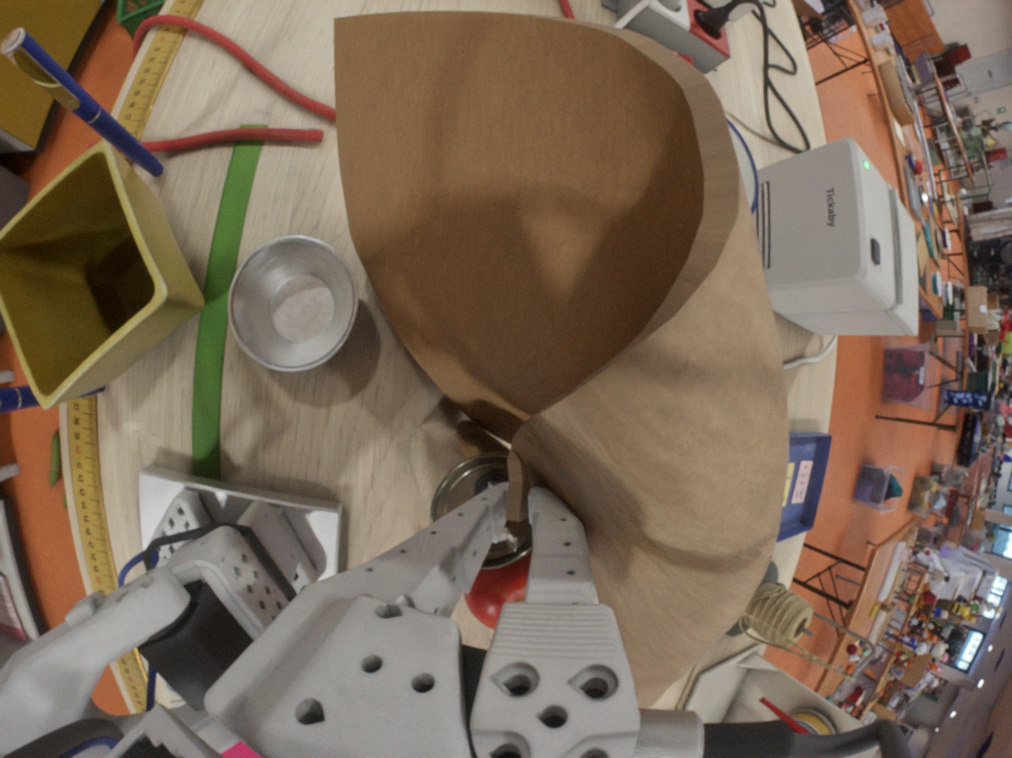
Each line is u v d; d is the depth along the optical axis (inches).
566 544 3.35
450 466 5.83
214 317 7.38
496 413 6.99
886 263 8.46
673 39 10.62
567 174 3.24
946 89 112.90
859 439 87.59
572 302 4.10
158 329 5.15
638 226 2.98
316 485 8.49
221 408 7.59
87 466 6.14
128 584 2.96
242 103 7.00
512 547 5.57
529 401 5.74
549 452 3.35
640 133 2.39
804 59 15.45
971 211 226.73
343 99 4.77
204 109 6.64
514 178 3.70
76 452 6.01
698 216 2.31
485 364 5.90
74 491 5.96
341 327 7.74
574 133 2.90
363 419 8.82
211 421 7.49
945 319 109.26
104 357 4.10
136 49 5.90
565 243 3.74
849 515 90.49
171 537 4.22
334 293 8.24
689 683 14.33
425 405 9.31
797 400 14.89
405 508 9.28
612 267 3.49
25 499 25.09
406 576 2.92
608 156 2.78
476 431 7.49
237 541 4.62
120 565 6.49
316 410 8.42
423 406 9.30
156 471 6.67
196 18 5.98
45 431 26.78
